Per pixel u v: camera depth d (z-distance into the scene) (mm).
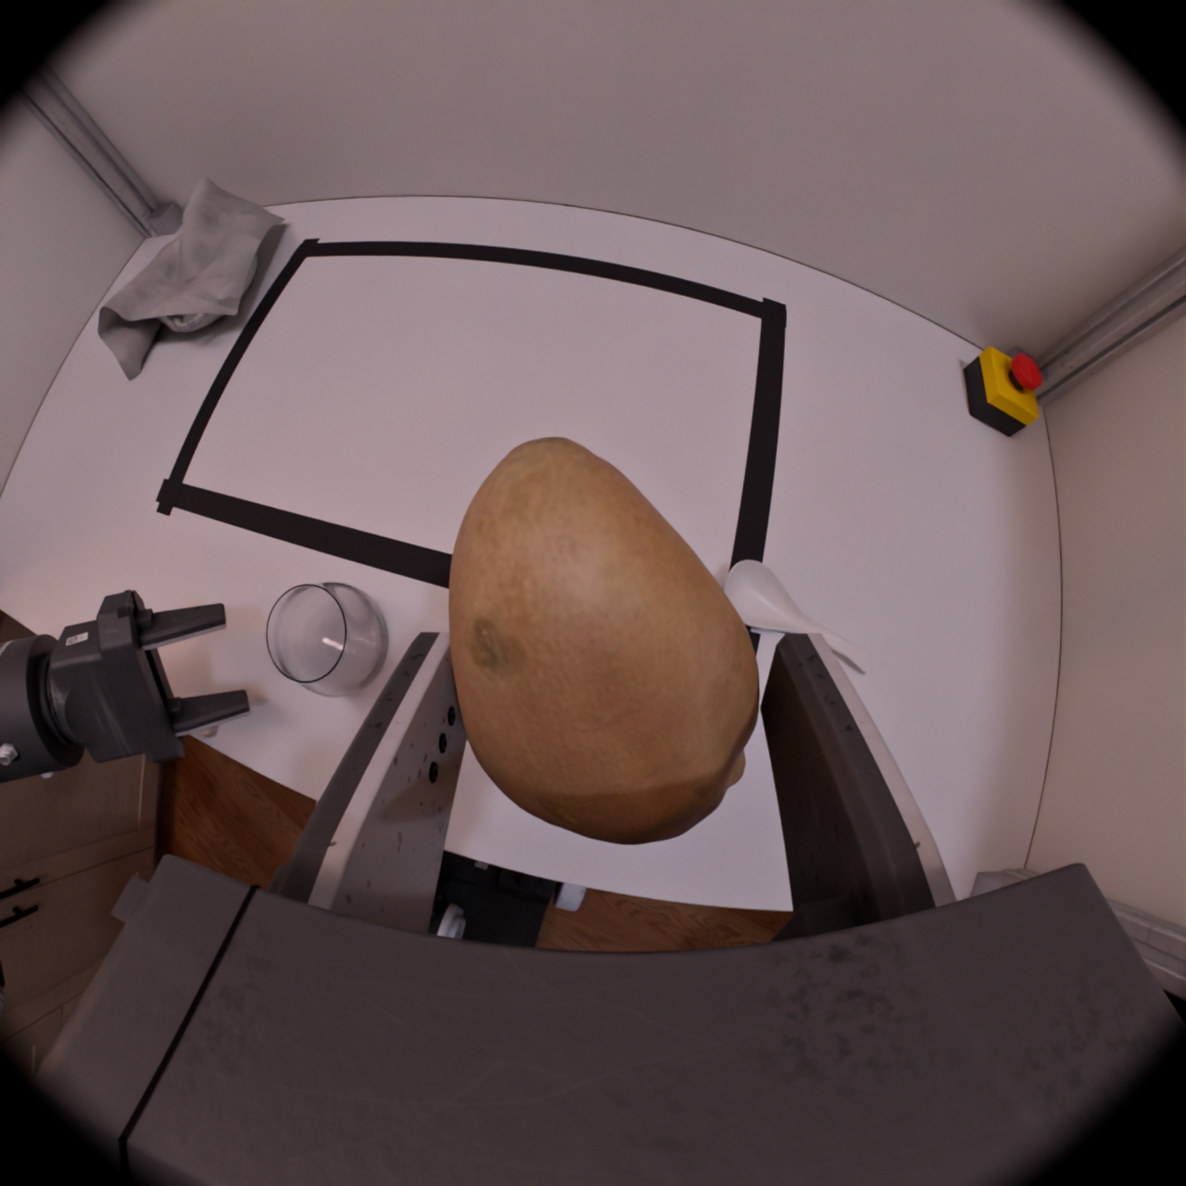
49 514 366
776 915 1025
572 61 270
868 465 394
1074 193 218
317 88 296
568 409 394
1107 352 307
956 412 413
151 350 410
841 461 393
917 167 272
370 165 404
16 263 299
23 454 382
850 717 66
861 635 364
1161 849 195
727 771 85
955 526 386
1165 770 212
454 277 423
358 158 393
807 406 403
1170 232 198
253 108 310
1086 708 311
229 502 372
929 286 393
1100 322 298
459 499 377
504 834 329
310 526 370
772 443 393
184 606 353
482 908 871
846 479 390
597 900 1033
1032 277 312
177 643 346
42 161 275
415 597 361
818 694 71
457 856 874
